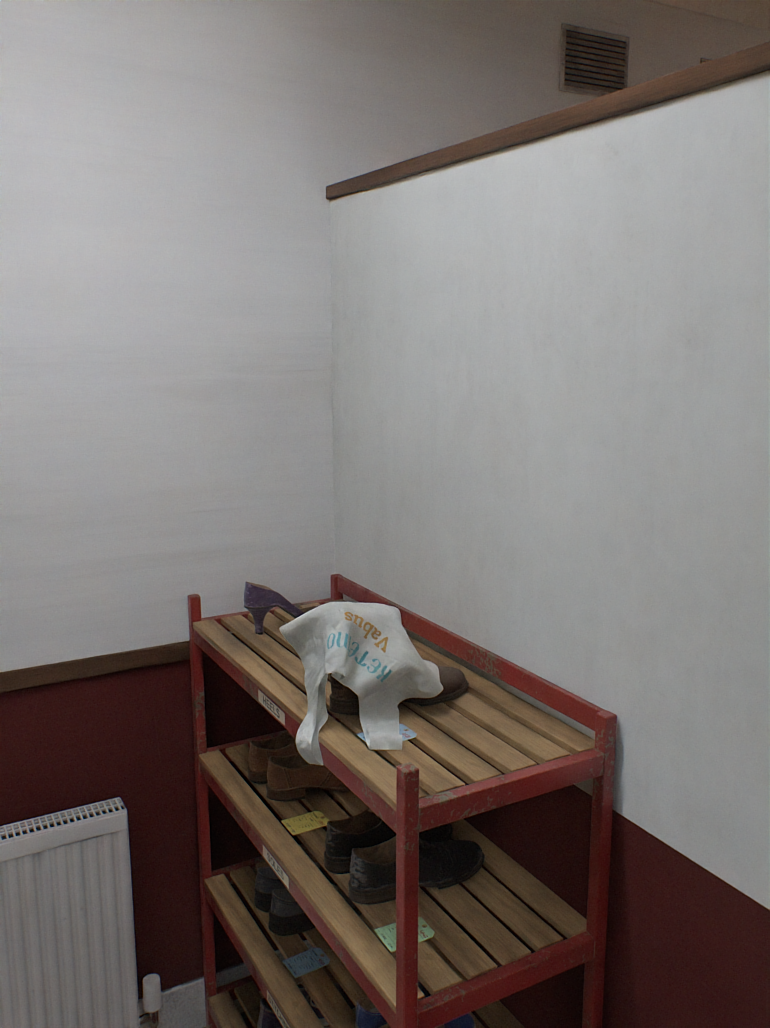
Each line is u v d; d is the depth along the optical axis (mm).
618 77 2497
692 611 1295
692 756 1322
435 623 1896
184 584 2142
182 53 1936
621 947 1499
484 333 1666
